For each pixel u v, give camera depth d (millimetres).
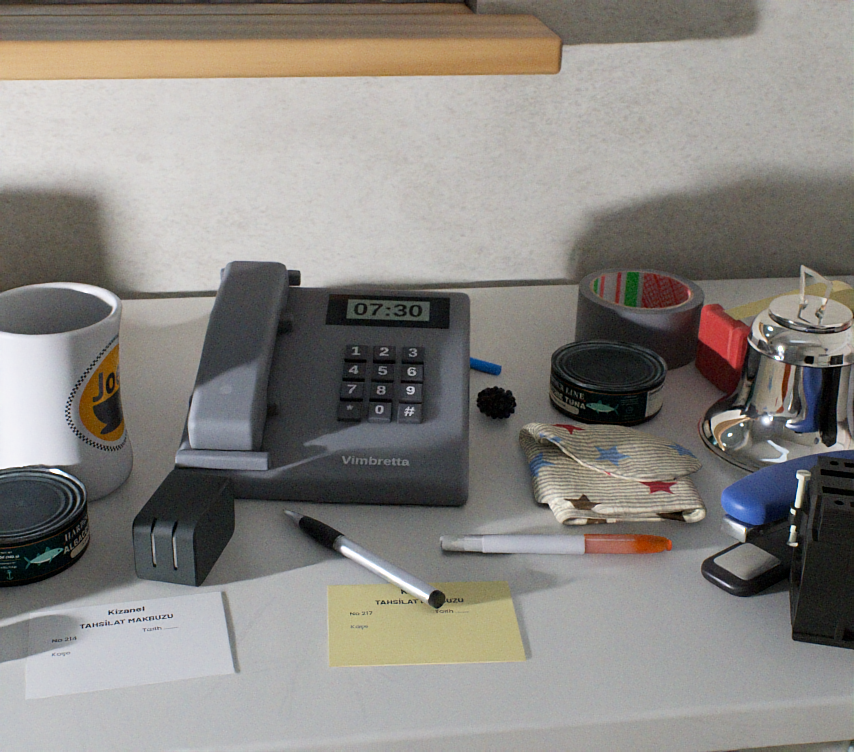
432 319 950
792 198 1234
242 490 836
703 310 1011
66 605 734
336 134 1145
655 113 1179
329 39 1004
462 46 1018
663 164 1201
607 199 1208
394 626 722
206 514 748
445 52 1018
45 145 1113
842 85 1194
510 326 1106
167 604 736
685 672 693
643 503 823
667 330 1016
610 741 665
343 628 720
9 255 1149
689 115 1185
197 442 833
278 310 909
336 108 1135
